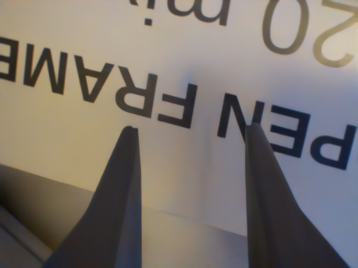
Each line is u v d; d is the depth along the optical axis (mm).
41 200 261
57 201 259
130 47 189
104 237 133
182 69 187
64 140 203
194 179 196
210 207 197
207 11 181
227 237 244
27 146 207
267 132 186
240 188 193
